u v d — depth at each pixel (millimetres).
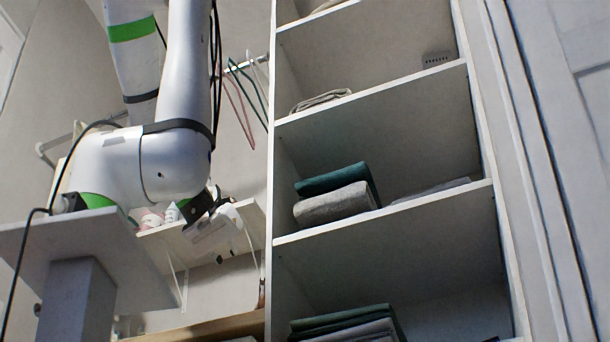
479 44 1475
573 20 1408
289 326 1535
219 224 1624
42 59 2611
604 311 1046
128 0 1295
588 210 1153
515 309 1296
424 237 1508
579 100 1282
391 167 1870
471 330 1654
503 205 1314
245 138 2817
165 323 2472
